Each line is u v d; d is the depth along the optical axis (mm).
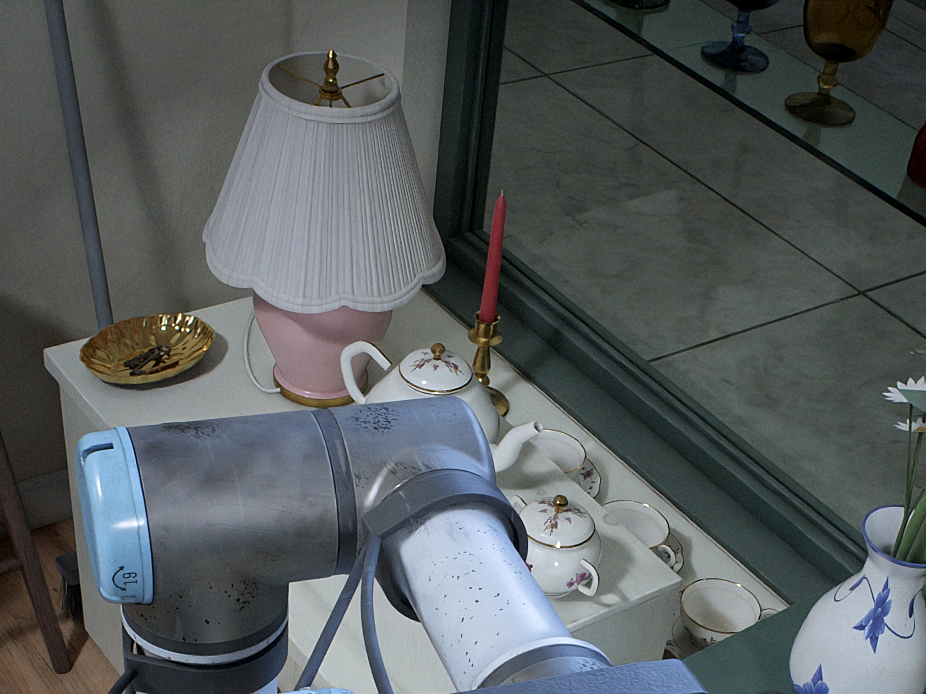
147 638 688
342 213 1823
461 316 2261
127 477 633
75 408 2100
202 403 2049
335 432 667
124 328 2101
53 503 2643
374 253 1858
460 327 2256
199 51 2289
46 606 2329
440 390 1643
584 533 1570
